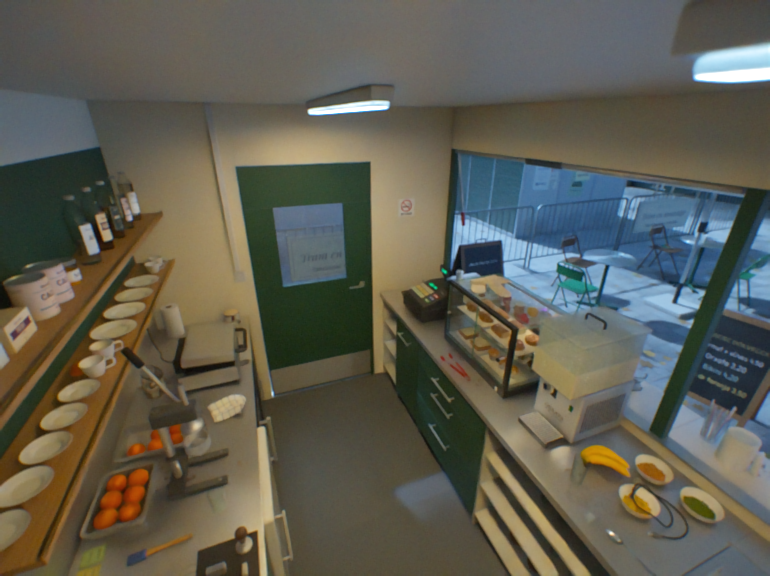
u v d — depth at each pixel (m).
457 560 2.126
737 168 1.301
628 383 1.724
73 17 0.395
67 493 0.955
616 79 0.950
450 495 2.495
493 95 1.557
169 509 1.481
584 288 4.523
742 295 5.407
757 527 1.405
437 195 3.162
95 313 1.803
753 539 1.365
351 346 3.475
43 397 1.303
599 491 1.539
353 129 2.697
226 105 2.356
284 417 3.144
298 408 3.243
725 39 0.308
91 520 1.403
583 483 1.573
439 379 2.417
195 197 2.497
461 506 2.424
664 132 1.506
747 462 1.548
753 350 2.802
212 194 2.528
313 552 2.162
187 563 1.301
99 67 0.772
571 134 1.927
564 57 0.627
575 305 4.652
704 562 1.301
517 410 1.969
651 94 1.462
